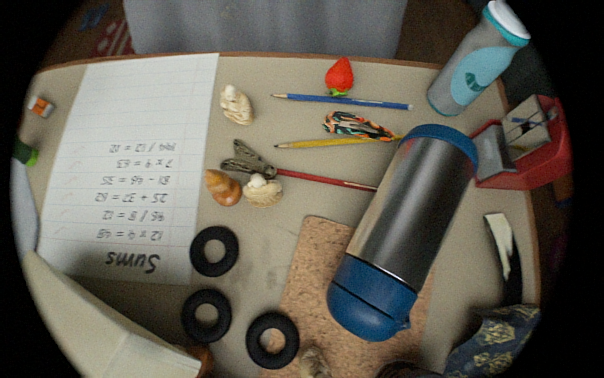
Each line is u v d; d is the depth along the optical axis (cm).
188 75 31.5
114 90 31.1
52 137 29.2
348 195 26.6
